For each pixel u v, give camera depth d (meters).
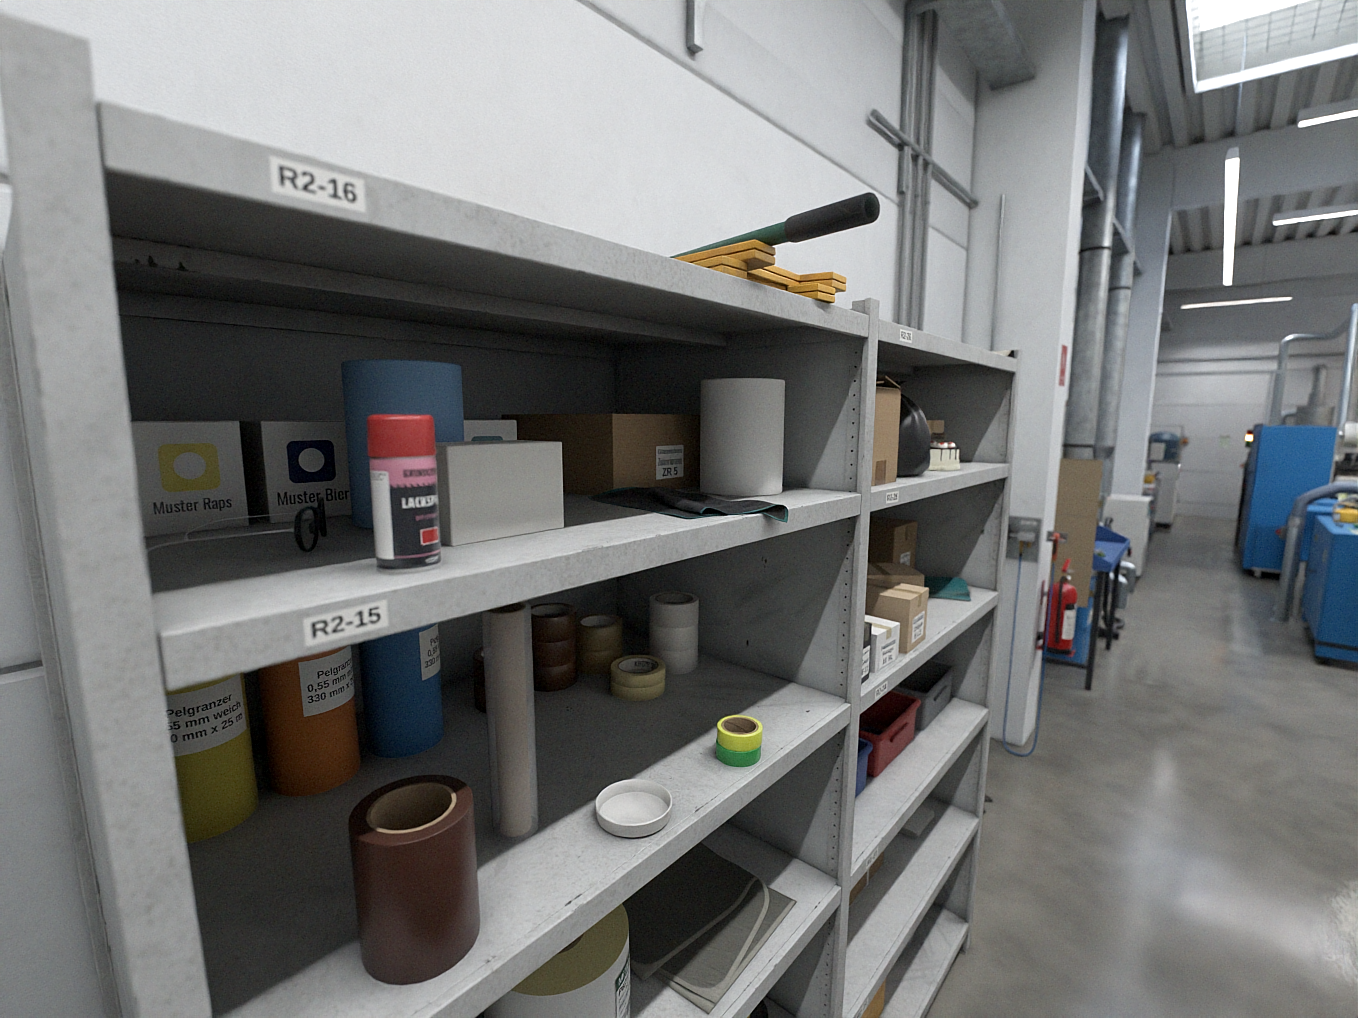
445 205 0.492
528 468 0.712
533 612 1.269
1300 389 10.780
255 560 0.584
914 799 1.525
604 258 0.619
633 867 0.747
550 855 0.765
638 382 1.475
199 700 0.765
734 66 1.778
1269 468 7.023
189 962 0.408
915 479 1.387
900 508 2.142
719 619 1.392
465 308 0.851
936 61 2.758
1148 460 10.103
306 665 0.858
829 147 2.212
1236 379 11.333
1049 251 3.159
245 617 0.418
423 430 0.531
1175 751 3.443
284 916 0.664
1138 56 5.245
